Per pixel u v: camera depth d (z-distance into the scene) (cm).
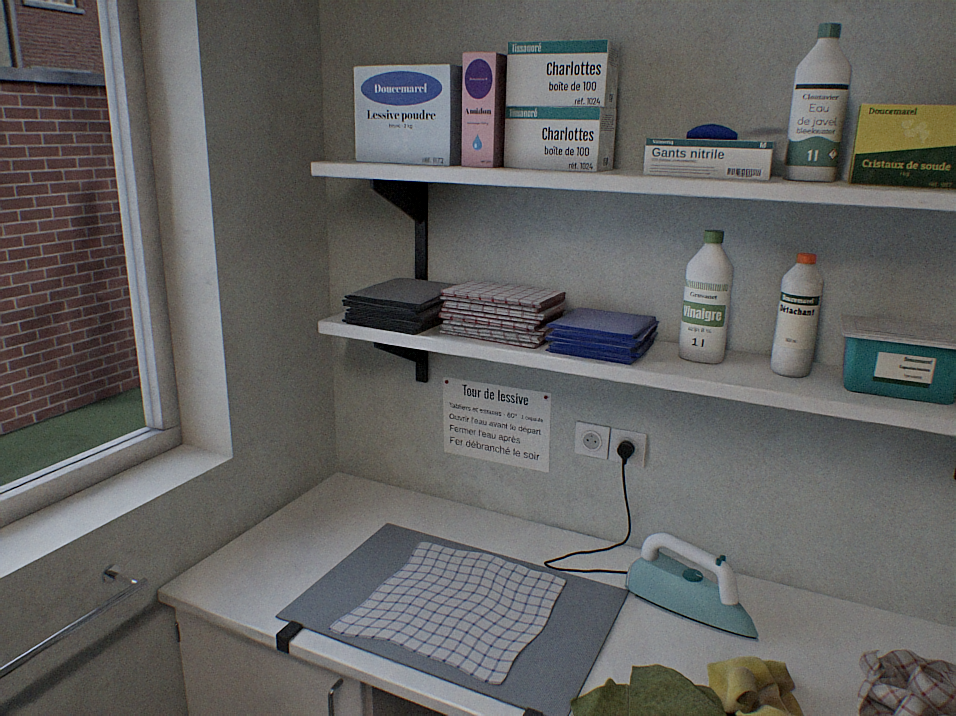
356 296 164.7
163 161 159.1
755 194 122.8
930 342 121.1
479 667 134.2
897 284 138.9
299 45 173.5
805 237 143.9
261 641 145.0
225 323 165.0
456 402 189.5
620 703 125.5
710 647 141.8
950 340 121.7
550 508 185.4
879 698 123.3
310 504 193.0
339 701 145.1
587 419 174.6
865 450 149.0
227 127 157.0
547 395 177.5
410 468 201.8
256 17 159.8
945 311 136.5
